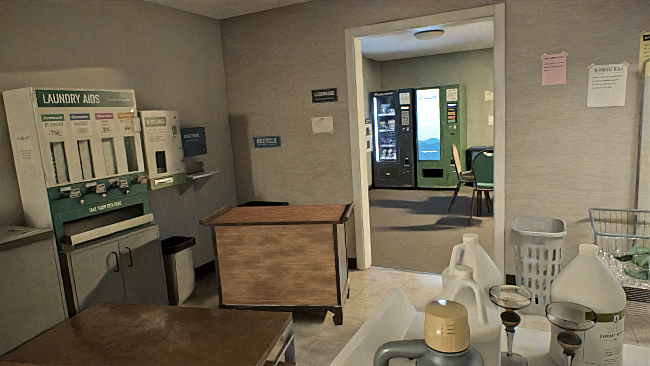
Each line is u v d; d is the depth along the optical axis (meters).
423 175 7.650
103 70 3.093
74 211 2.582
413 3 3.331
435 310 0.685
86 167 2.762
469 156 7.900
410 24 3.354
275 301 2.959
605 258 3.032
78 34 2.922
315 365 2.461
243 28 4.080
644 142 2.815
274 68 4.000
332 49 3.703
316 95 3.847
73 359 1.860
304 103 3.919
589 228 3.045
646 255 2.530
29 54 2.645
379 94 7.665
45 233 2.242
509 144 3.190
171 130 3.351
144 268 2.964
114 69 3.172
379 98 8.034
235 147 4.369
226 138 4.313
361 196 3.816
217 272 2.994
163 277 3.115
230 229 2.922
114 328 2.126
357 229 3.875
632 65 2.775
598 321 0.910
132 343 1.966
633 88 2.793
